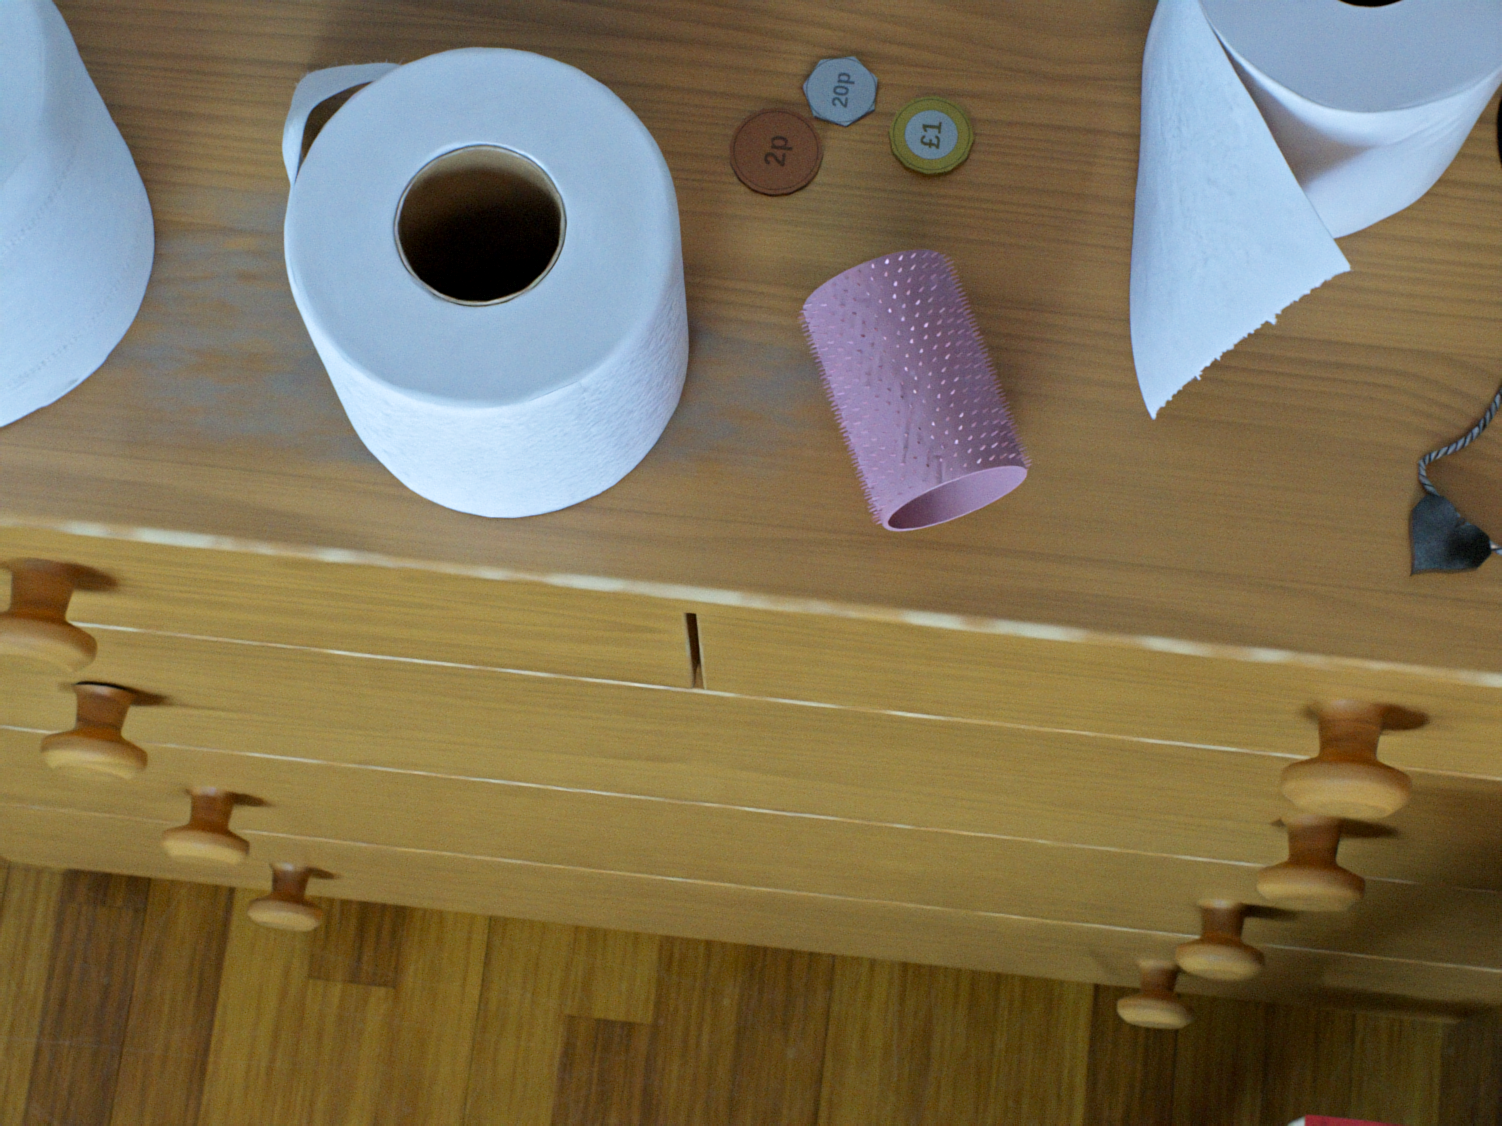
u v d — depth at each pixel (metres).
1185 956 1.188
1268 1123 1.552
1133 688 0.838
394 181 0.679
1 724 1.116
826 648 0.833
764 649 0.844
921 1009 1.570
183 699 1.023
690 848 1.220
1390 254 0.768
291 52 0.786
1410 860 1.056
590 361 0.666
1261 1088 1.557
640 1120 1.555
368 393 0.674
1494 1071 1.558
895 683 0.868
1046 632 0.742
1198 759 0.925
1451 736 0.852
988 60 0.784
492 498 0.731
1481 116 0.778
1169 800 0.997
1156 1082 1.558
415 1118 1.556
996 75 0.782
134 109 0.782
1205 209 0.721
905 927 1.379
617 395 0.689
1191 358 0.740
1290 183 0.692
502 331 0.668
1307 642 0.740
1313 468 0.752
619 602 0.757
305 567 0.759
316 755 1.103
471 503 0.738
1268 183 0.698
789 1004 1.571
